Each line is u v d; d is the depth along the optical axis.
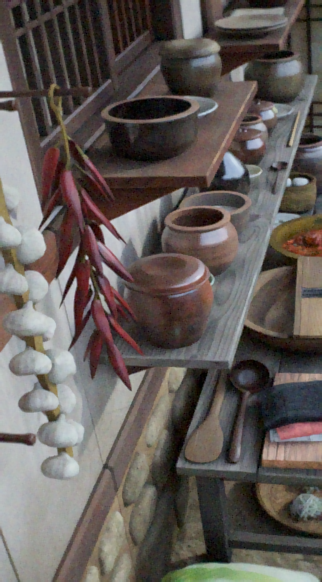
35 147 1.365
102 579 1.715
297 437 1.979
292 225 2.844
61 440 1.160
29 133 1.340
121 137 1.420
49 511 1.465
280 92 2.860
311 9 3.313
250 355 2.364
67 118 1.567
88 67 1.662
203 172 1.387
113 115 1.487
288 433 1.972
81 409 1.604
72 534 1.582
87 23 1.661
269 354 2.360
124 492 1.829
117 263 1.293
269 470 1.944
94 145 1.559
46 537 1.455
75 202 1.203
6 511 1.295
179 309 1.537
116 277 1.784
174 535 2.314
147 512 1.957
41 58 1.463
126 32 2.011
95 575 1.631
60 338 1.487
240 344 2.418
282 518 2.362
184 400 2.281
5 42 1.243
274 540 2.166
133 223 1.889
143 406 1.962
